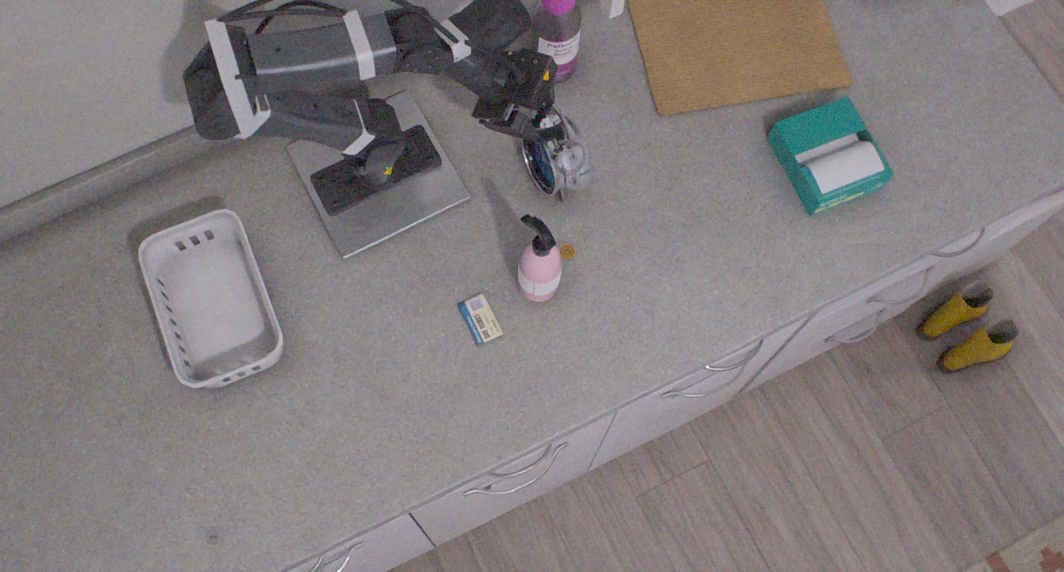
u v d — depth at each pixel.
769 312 1.441
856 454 2.287
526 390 1.401
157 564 1.318
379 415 1.388
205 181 1.508
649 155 1.524
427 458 1.368
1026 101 1.561
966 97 1.562
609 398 1.397
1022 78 1.575
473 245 1.474
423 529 1.923
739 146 1.530
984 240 1.846
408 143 1.499
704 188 1.506
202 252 1.466
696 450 2.290
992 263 2.447
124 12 1.203
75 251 1.469
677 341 1.426
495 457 1.369
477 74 1.279
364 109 1.347
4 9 1.107
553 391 1.401
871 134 1.539
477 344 1.418
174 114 1.432
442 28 1.192
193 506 1.345
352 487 1.355
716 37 1.590
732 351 1.436
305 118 1.261
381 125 1.365
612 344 1.424
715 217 1.490
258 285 1.382
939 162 1.523
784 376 2.349
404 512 1.358
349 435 1.378
